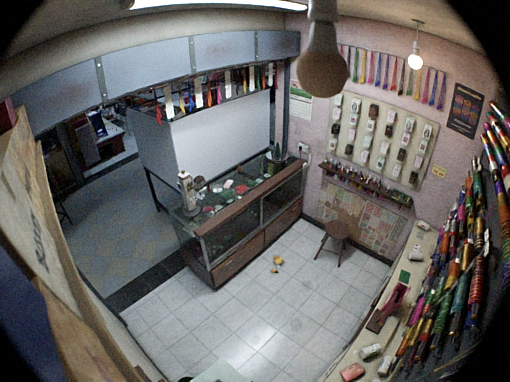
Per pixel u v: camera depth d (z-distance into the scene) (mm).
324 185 2869
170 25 1384
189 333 2154
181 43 1338
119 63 1122
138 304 2392
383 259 2677
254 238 2644
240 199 2339
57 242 434
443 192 1797
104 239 3164
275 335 2126
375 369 1098
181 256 2956
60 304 220
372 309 2140
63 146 3942
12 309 102
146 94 7565
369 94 1958
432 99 1502
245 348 2028
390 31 1480
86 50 1067
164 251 3018
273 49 1940
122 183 4265
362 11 1166
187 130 2256
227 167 2899
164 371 1797
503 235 515
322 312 2285
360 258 2794
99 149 5293
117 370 237
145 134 2579
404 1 552
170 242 3140
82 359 163
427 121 1646
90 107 1117
